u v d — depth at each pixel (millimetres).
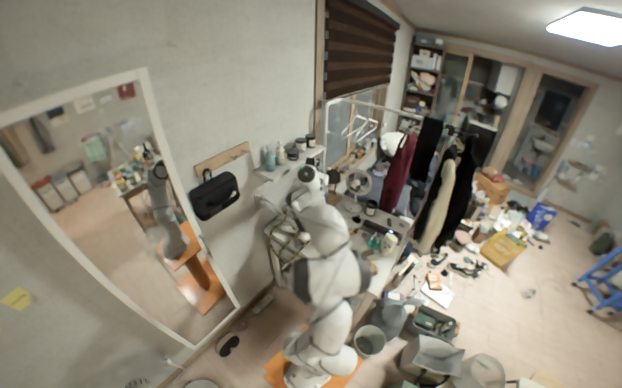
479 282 1574
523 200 2559
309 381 656
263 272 1535
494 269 1658
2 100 222
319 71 1157
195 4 501
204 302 905
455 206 1025
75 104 304
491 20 1247
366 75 1614
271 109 996
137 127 447
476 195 2370
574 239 1763
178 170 716
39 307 368
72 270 457
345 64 1323
